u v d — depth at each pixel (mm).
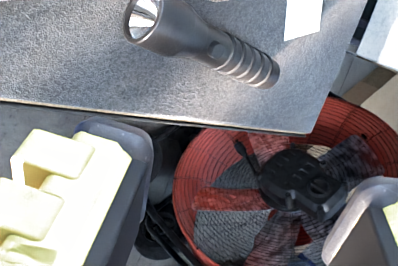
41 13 242
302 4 359
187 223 1271
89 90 279
